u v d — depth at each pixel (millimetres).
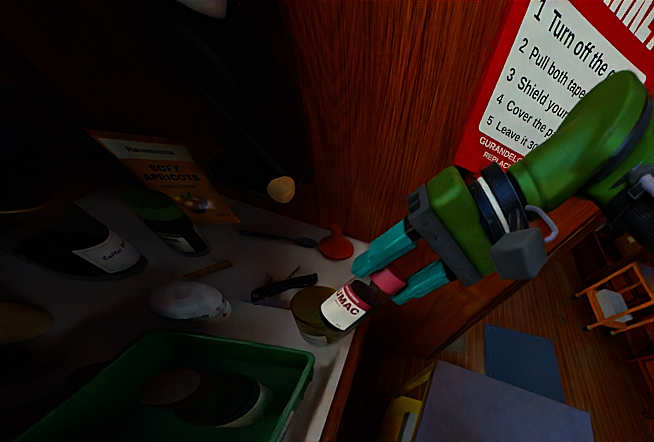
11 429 259
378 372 1278
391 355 1354
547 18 238
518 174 165
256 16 273
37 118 400
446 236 181
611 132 138
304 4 271
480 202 168
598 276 2631
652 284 1816
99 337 320
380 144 376
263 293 399
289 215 510
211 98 253
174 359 315
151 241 392
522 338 1863
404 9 266
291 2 271
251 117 307
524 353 1792
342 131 364
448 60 294
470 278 223
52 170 353
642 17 239
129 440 287
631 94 132
